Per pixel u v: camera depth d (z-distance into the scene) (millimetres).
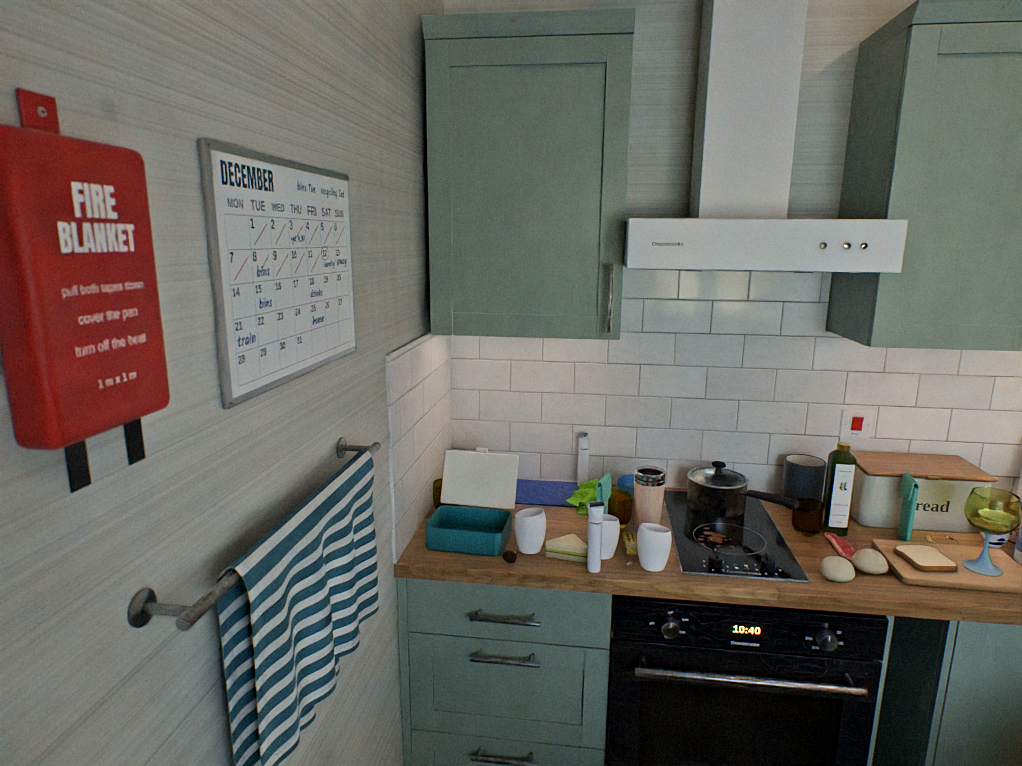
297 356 988
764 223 1424
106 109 604
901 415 1893
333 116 1109
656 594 1465
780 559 1561
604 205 1575
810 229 1415
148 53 656
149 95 660
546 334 1663
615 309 1626
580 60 1512
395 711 1607
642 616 1480
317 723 1137
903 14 1451
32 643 545
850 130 1738
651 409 1986
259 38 864
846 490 1668
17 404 504
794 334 1883
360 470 1084
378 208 1350
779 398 1928
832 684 1402
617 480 1963
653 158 1838
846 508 1678
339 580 1007
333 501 971
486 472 1716
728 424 1965
